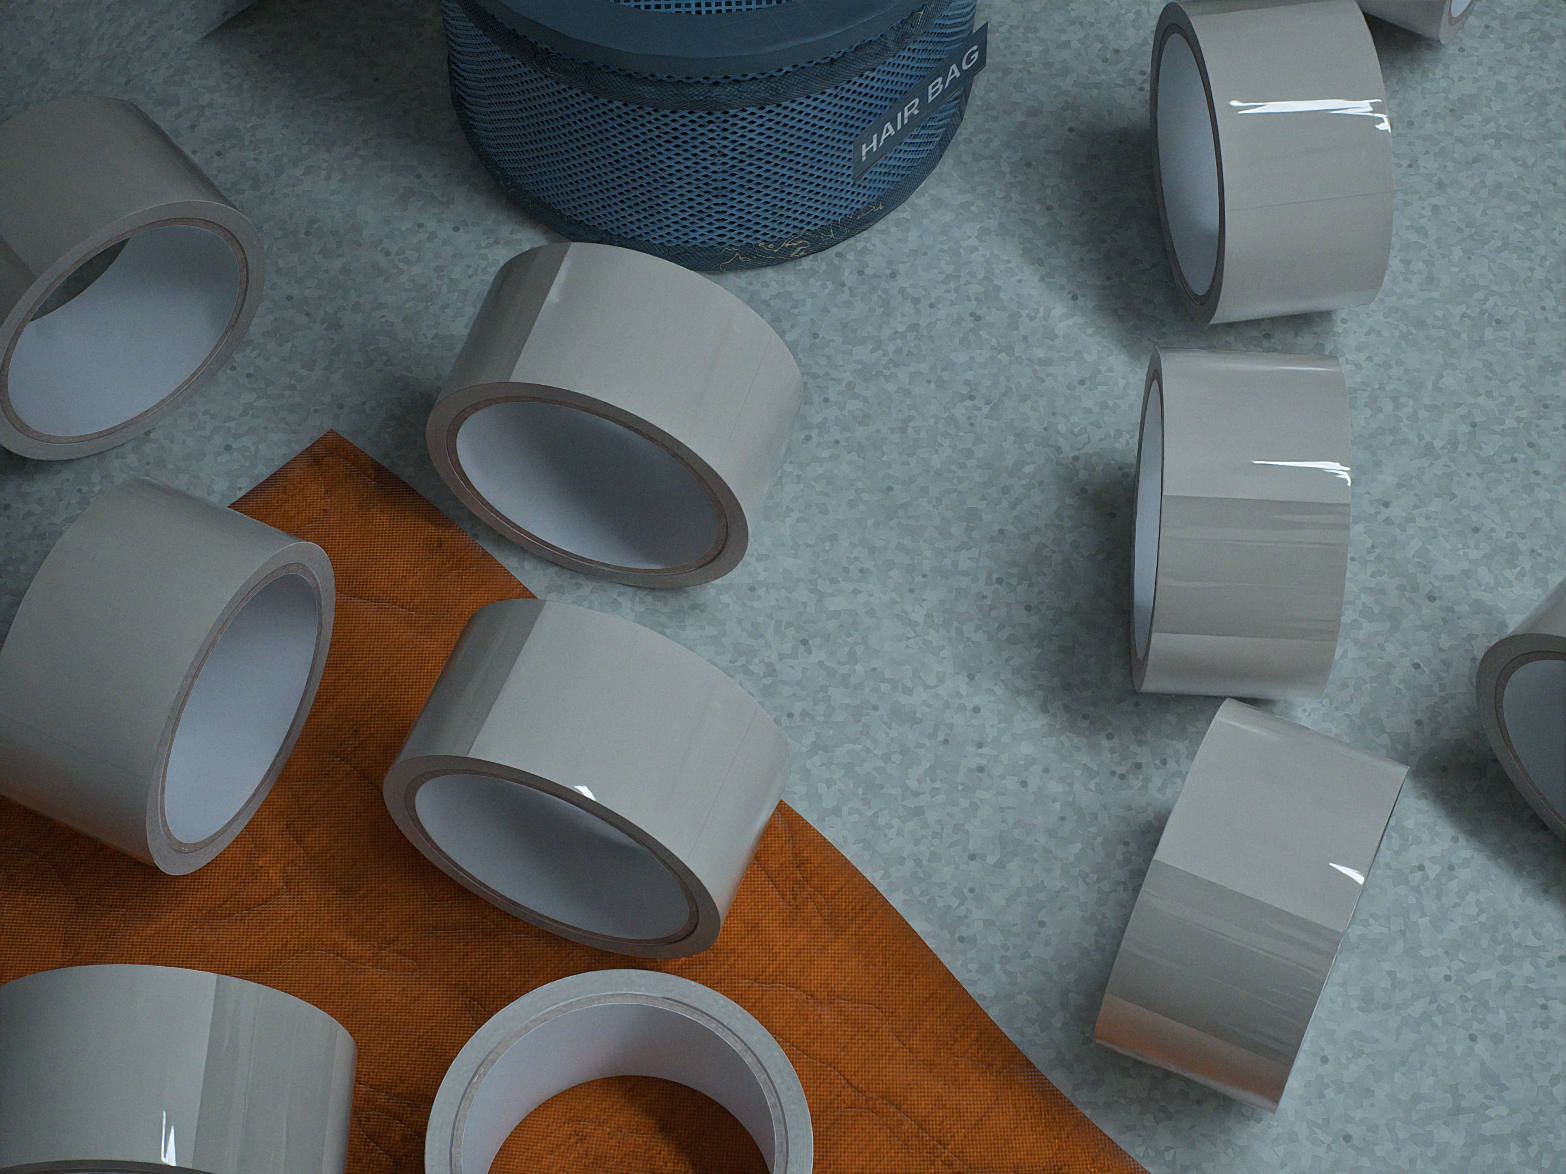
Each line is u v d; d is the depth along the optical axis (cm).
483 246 95.7
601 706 76.7
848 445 91.9
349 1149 80.8
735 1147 80.8
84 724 78.1
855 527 90.5
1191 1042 76.1
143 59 98.5
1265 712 78.7
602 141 90.6
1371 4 96.5
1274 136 86.7
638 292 83.2
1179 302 94.5
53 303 94.7
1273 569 80.3
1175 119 94.6
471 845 82.8
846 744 86.9
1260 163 86.7
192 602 78.2
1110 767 86.4
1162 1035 76.4
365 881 84.7
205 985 73.3
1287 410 81.2
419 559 89.8
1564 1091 81.5
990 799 86.0
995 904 84.3
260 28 100.2
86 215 84.6
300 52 99.7
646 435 82.3
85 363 92.4
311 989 83.1
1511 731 83.8
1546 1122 81.1
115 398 91.7
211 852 83.7
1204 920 74.7
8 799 81.5
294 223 96.2
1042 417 92.4
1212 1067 76.5
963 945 83.7
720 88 87.1
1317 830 74.9
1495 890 84.5
